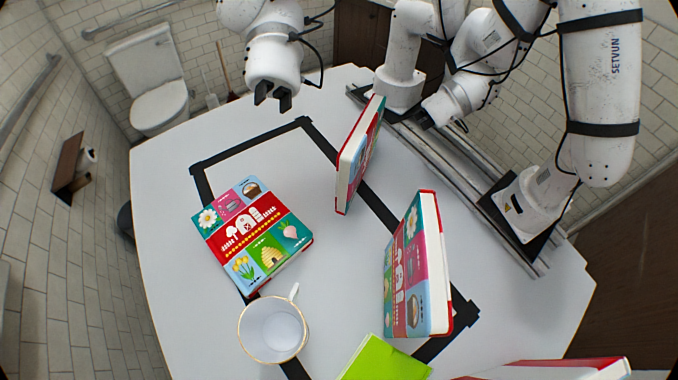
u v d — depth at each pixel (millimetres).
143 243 429
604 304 457
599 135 182
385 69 584
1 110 410
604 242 693
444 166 527
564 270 414
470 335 353
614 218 737
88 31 904
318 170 559
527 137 1247
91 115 1046
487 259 438
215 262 422
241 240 420
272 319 332
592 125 185
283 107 278
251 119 662
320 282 413
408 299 260
